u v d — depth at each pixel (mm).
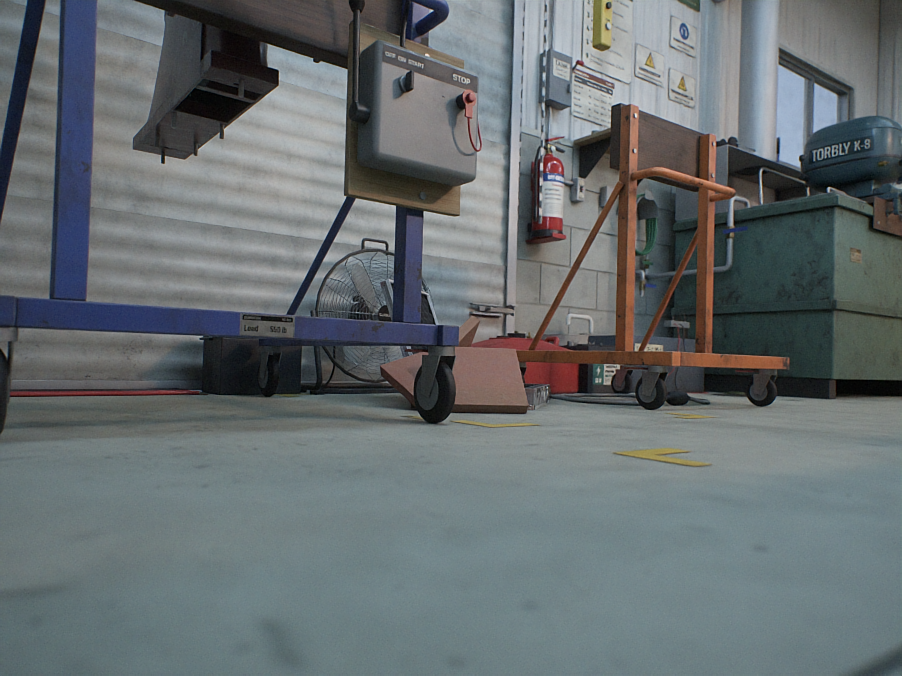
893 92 5409
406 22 1176
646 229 3693
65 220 918
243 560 407
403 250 1244
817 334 3063
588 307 3479
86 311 932
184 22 1325
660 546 465
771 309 3216
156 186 2168
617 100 3635
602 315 3542
